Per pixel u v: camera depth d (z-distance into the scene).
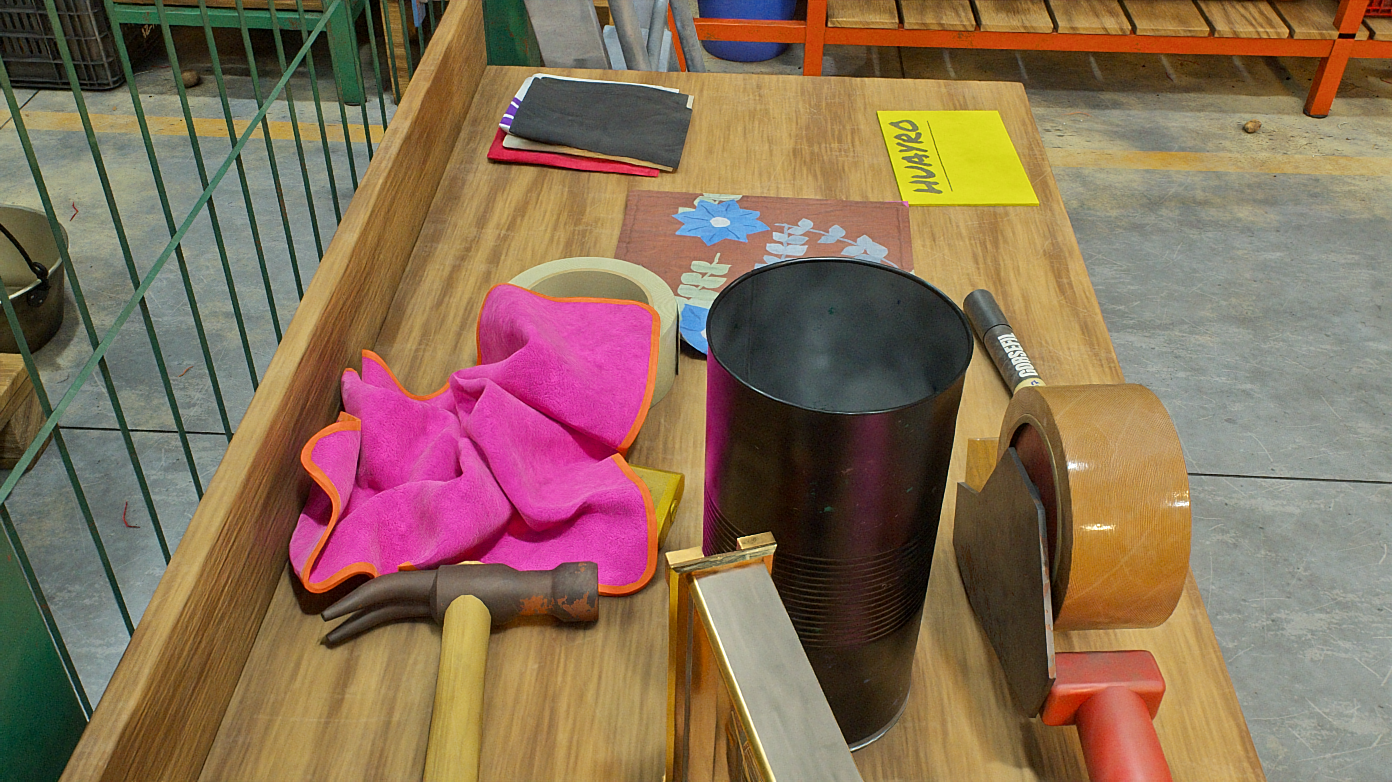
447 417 0.720
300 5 0.871
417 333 0.825
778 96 1.097
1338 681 1.678
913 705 0.602
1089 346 0.823
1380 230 2.549
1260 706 1.645
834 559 0.501
